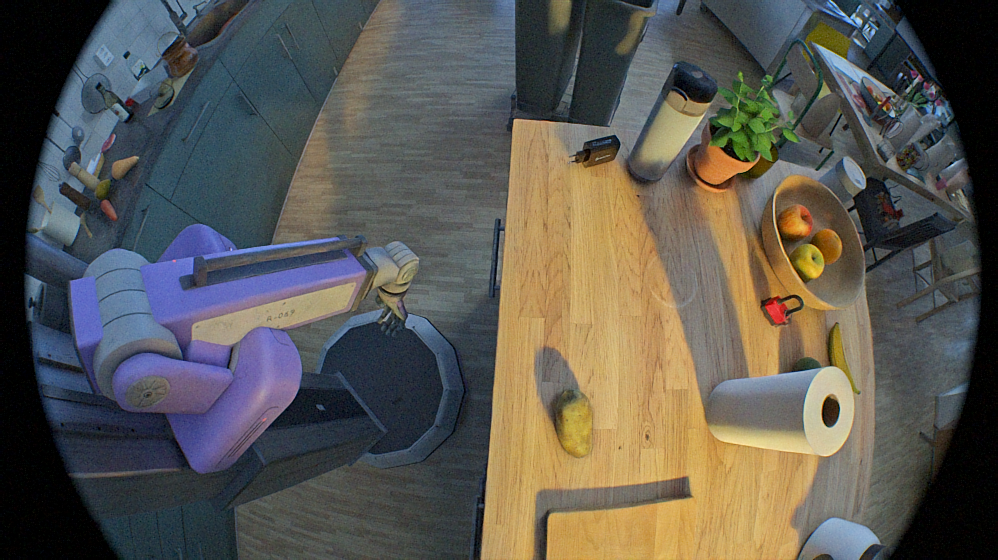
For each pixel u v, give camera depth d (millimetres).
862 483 420
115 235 633
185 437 321
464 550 1166
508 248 600
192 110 882
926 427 1132
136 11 677
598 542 425
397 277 638
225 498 437
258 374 354
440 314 1489
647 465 481
